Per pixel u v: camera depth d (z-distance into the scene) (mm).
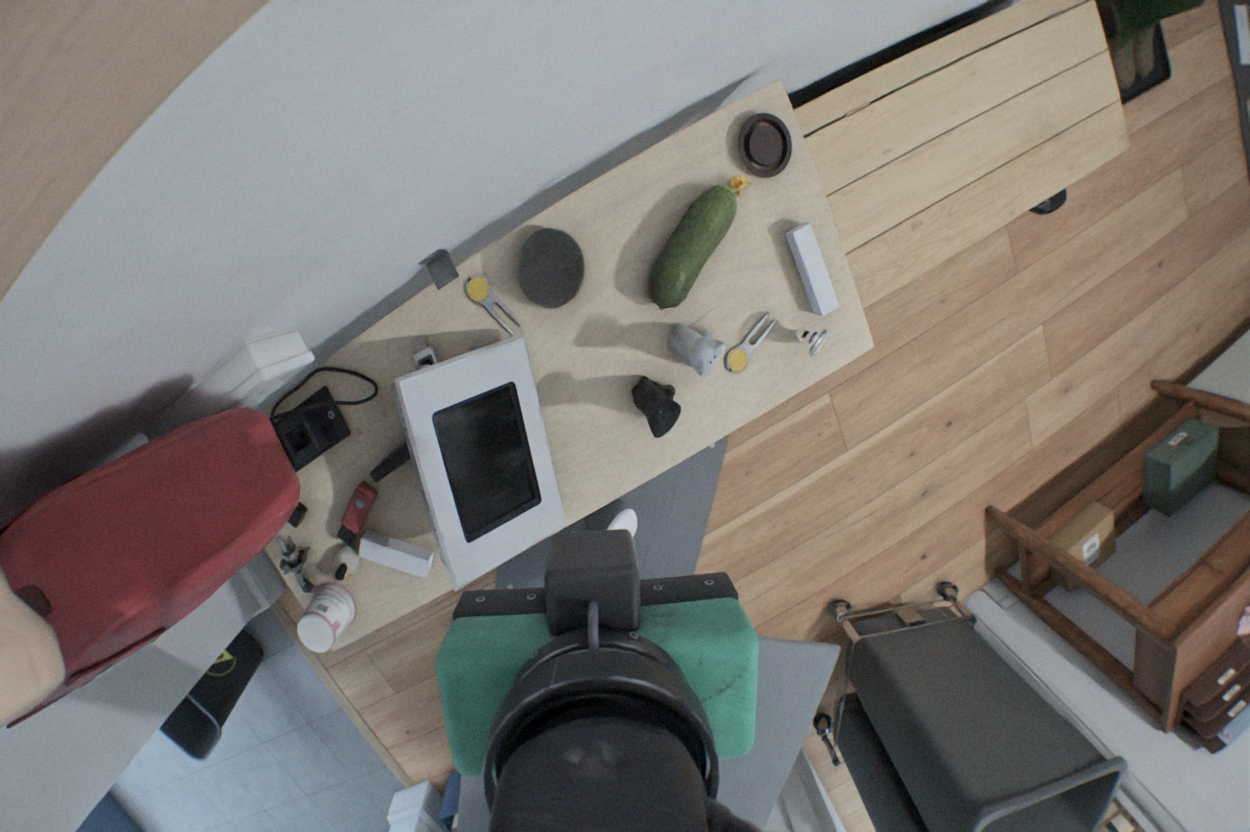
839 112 925
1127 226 1420
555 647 151
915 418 1571
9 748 670
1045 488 1663
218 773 1886
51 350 161
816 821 1423
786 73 681
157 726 1010
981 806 924
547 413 621
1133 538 1478
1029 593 1541
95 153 82
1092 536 1376
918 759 1160
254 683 1754
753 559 1672
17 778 661
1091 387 1569
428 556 646
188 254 186
